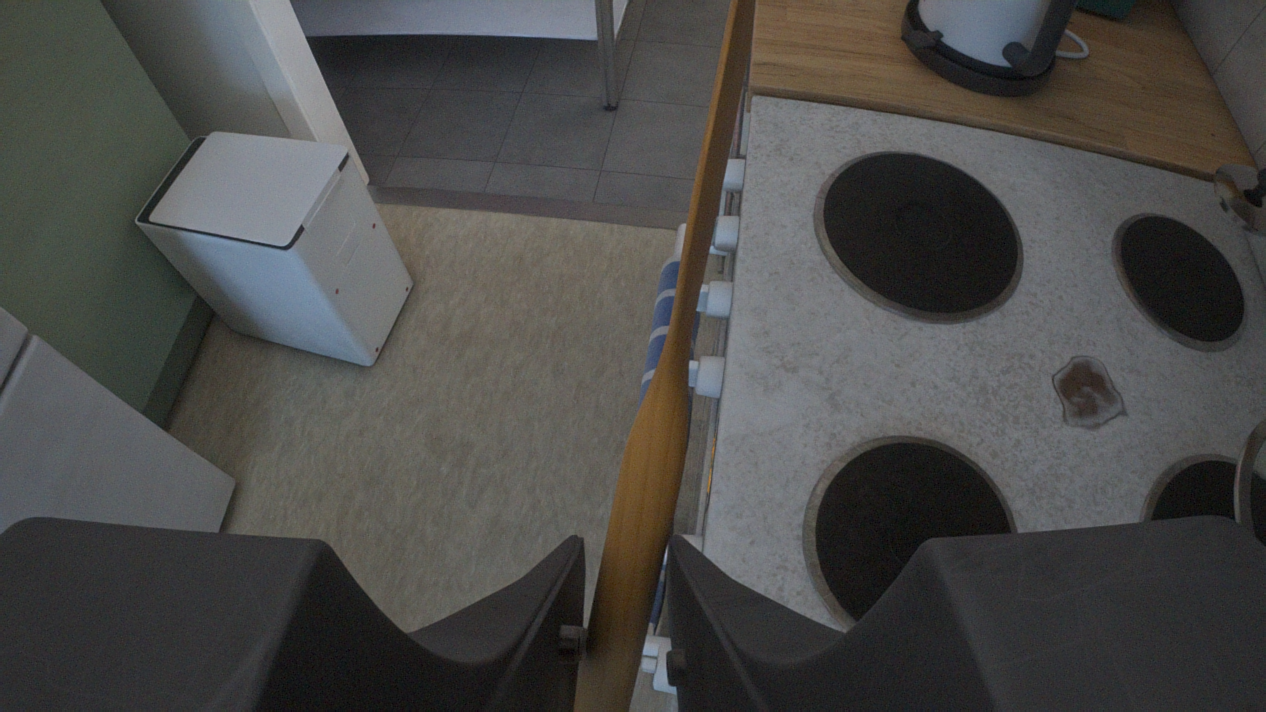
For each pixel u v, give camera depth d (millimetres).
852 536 448
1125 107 652
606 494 1399
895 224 573
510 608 83
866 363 517
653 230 1715
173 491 1174
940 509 453
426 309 1624
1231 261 560
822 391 507
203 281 1378
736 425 497
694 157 1832
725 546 456
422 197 1791
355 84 2048
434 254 1702
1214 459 461
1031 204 592
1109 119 641
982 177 608
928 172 600
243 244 1172
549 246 1701
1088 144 627
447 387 1524
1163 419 485
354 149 1726
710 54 2047
